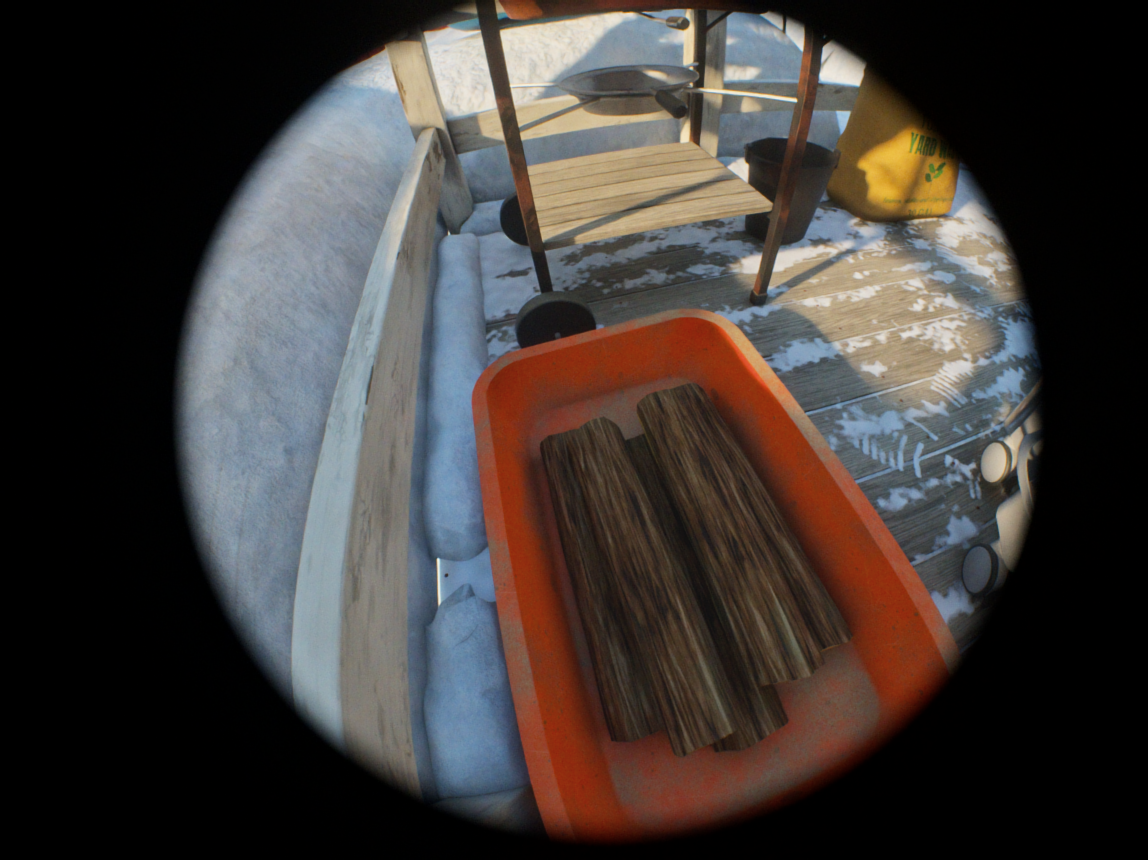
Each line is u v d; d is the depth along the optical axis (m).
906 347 0.713
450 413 0.632
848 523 0.425
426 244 0.601
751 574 0.384
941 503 0.520
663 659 0.354
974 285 0.829
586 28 0.989
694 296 0.846
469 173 1.088
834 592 0.446
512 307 0.867
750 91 0.986
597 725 0.393
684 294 0.852
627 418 0.649
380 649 0.237
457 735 0.365
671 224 0.638
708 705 0.319
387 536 0.292
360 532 0.257
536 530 0.507
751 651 0.351
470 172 1.088
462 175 1.000
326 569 0.227
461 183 0.991
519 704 0.327
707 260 0.927
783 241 0.946
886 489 0.543
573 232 0.623
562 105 0.925
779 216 0.648
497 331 0.821
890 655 0.371
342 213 0.659
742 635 0.361
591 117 0.966
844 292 0.831
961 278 0.847
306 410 0.417
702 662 0.342
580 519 0.493
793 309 0.799
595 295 0.872
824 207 1.078
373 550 0.267
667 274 0.903
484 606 0.454
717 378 0.637
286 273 0.485
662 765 0.366
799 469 0.491
